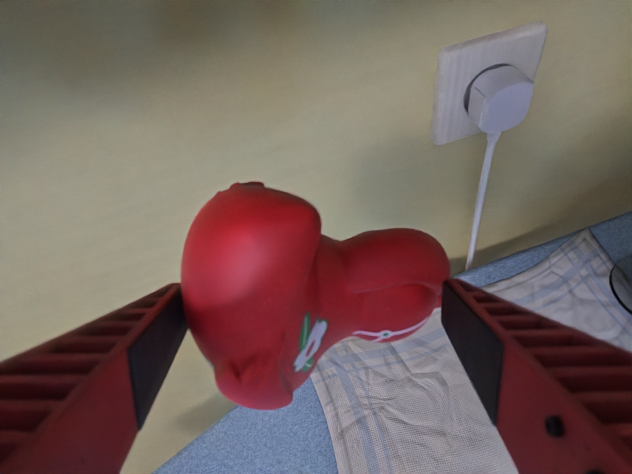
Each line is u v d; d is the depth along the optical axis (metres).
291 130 0.311
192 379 0.510
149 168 0.296
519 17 0.303
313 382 0.384
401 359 0.388
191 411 0.567
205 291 0.124
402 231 0.152
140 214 0.321
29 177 0.274
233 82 0.272
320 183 0.355
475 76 0.316
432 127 0.347
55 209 0.296
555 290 0.412
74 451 0.081
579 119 0.400
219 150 0.304
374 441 0.349
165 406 0.536
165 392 0.512
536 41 0.311
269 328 0.123
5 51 0.222
